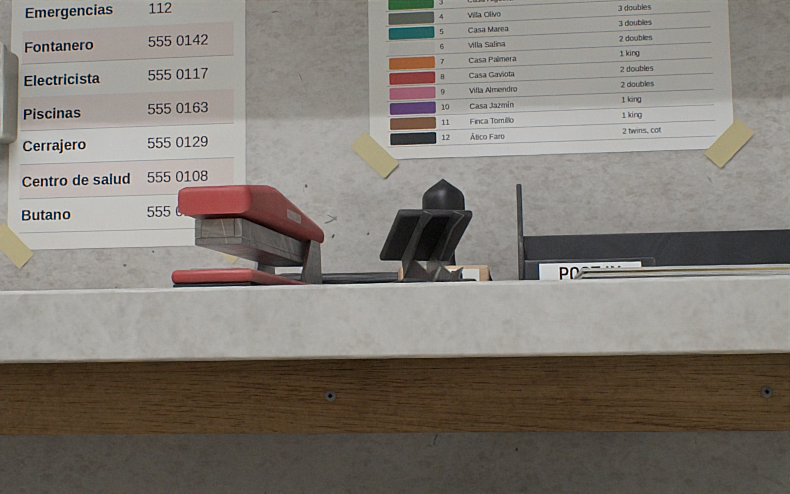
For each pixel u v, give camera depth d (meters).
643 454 0.933
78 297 0.481
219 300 0.474
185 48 1.011
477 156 0.972
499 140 0.971
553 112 0.968
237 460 0.970
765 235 0.909
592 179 0.960
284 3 1.006
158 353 0.475
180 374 0.959
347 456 0.960
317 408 0.943
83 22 1.024
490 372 0.930
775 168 0.943
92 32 1.022
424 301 0.465
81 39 1.023
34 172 1.015
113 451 0.983
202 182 0.997
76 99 1.018
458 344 0.461
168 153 1.003
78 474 0.985
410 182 0.977
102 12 1.023
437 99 0.980
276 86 0.999
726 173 0.947
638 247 0.920
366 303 0.467
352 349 0.466
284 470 0.965
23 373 0.975
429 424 0.931
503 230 0.964
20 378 0.974
